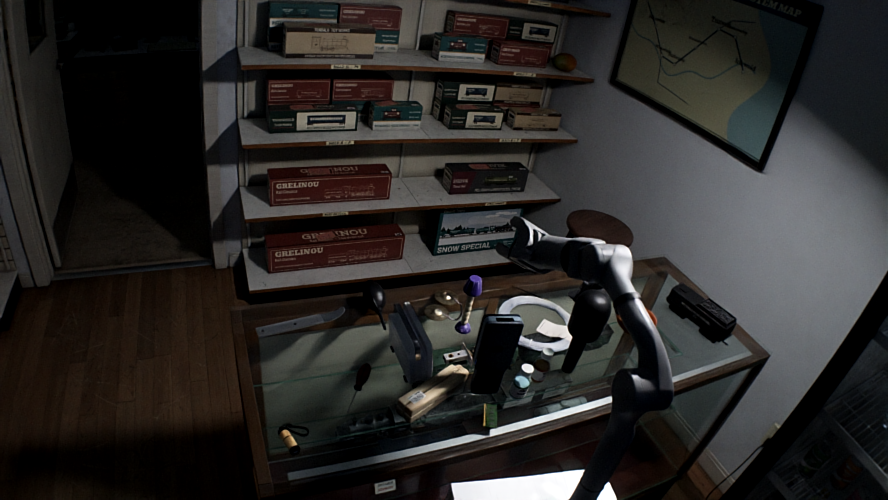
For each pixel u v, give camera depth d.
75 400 2.039
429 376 1.180
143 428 2.004
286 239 2.801
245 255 2.901
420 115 2.619
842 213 1.544
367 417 1.524
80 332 2.369
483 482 1.081
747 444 1.979
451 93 2.742
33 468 1.722
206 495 1.818
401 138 2.534
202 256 3.032
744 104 1.872
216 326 2.577
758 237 1.897
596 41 2.653
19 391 2.000
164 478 1.838
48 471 1.732
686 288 1.531
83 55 3.754
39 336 2.289
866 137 1.421
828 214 1.597
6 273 2.441
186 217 3.352
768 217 1.844
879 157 1.386
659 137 2.344
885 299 0.967
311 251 2.817
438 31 2.625
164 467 1.878
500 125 2.812
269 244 2.742
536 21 2.691
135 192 3.529
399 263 3.041
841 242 1.557
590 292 1.176
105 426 1.969
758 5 1.721
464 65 2.475
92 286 2.659
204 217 3.380
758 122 1.824
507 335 1.103
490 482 1.083
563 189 3.094
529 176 3.314
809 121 1.622
